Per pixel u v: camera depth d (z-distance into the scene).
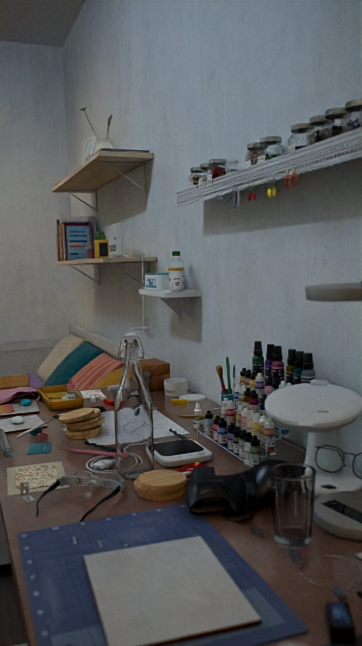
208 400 2.033
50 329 4.237
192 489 1.100
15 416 1.891
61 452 1.511
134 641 0.727
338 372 1.357
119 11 2.778
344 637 0.722
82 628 0.769
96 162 2.514
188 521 1.079
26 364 4.155
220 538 1.009
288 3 1.450
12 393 2.096
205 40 1.911
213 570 0.890
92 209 3.565
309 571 0.900
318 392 1.132
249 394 1.474
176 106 2.184
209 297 2.015
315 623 0.771
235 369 1.862
